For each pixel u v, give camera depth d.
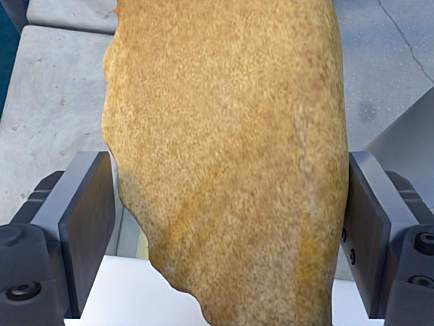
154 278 0.245
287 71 0.108
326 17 0.111
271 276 0.110
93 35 0.764
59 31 0.761
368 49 0.931
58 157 0.706
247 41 0.113
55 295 0.065
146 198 0.128
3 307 0.063
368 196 0.102
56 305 0.063
